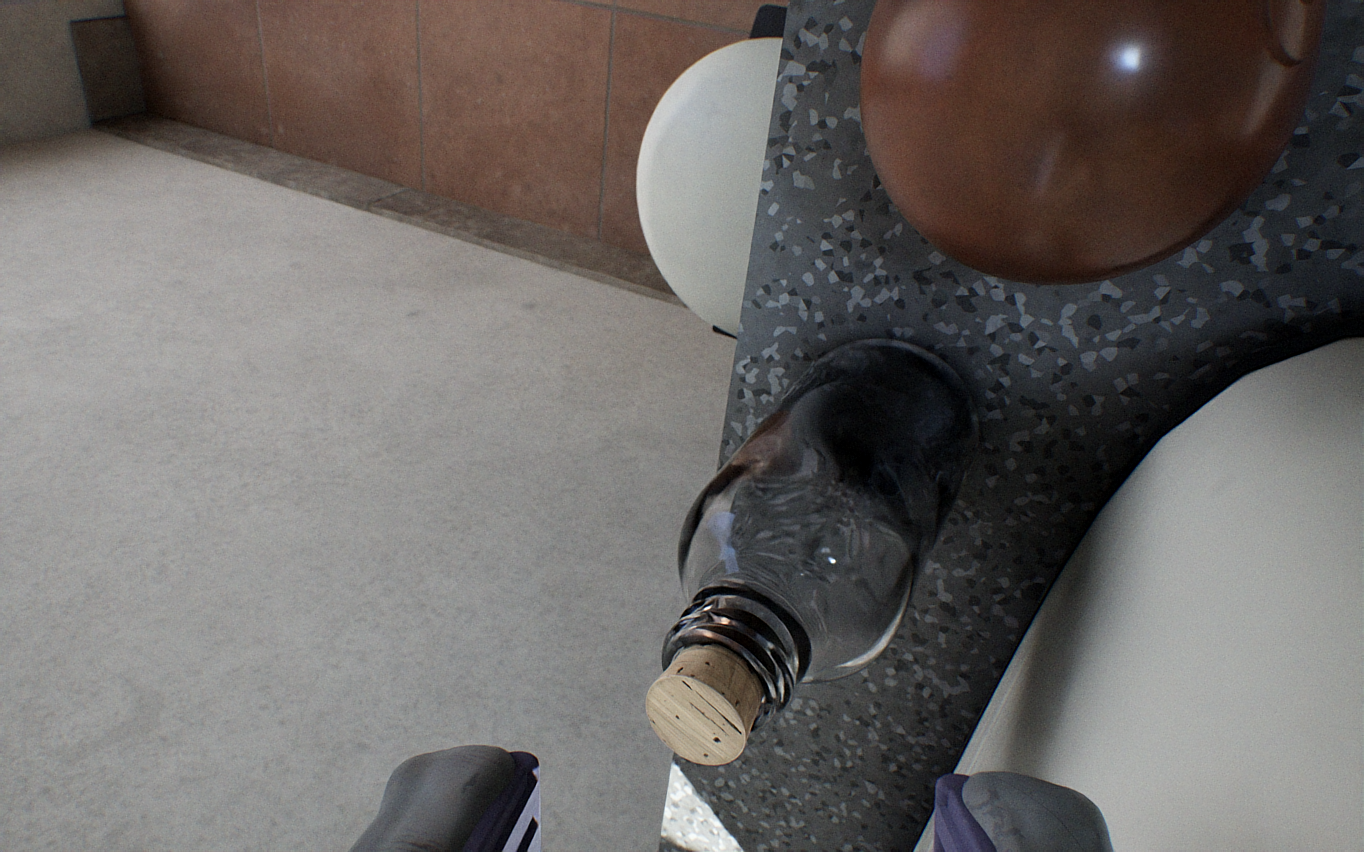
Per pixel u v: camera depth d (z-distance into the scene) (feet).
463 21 4.140
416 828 0.253
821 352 0.693
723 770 0.937
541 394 3.174
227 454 2.726
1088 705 0.421
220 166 4.774
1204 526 0.431
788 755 0.886
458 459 2.811
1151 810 0.322
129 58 5.142
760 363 0.720
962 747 0.753
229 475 2.644
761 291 0.694
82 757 1.843
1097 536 0.560
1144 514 0.500
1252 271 0.544
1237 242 0.541
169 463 2.665
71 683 1.991
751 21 3.566
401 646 2.163
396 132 4.571
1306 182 0.514
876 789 0.852
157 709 1.955
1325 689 0.304
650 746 1.989
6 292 3.441
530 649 2.192
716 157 2.504
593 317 3.711
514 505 2.647
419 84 4.390
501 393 3.156
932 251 0.624
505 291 3.841
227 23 4.775
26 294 3.442
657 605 2.356
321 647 2.139
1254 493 0.416
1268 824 0.275
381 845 0.249
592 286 3.962
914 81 0.415
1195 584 0.402
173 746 1.883
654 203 2.690
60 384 2.958
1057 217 0.407
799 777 0.892
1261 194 0.526
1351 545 0.353
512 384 3.213
